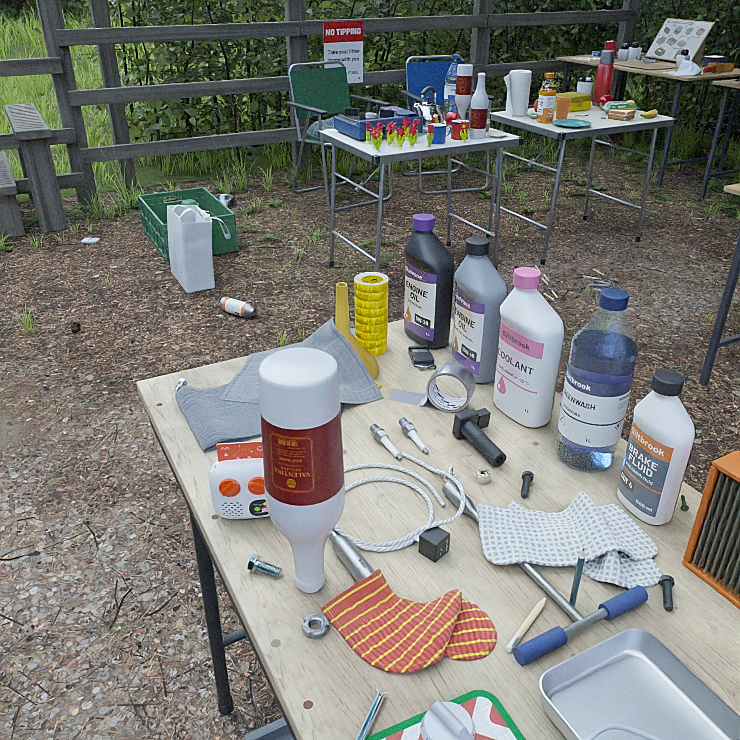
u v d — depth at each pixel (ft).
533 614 2.466
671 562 2.712
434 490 3.048
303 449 2.151
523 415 3.460
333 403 2.145
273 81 15.808
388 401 3.693
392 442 3.380
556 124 11.895
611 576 2.591
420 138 10.928
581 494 2.869
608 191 16.565
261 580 2.627
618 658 2.294
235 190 16.350
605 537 2.665
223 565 2.692
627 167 18.078
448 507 2.980
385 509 2.968
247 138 16.107
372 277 4.049
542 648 2.315
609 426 3.056
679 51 17.382
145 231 13.823
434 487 3.093
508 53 21.484
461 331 3.818
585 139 20.682
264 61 16.726
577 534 2.751
